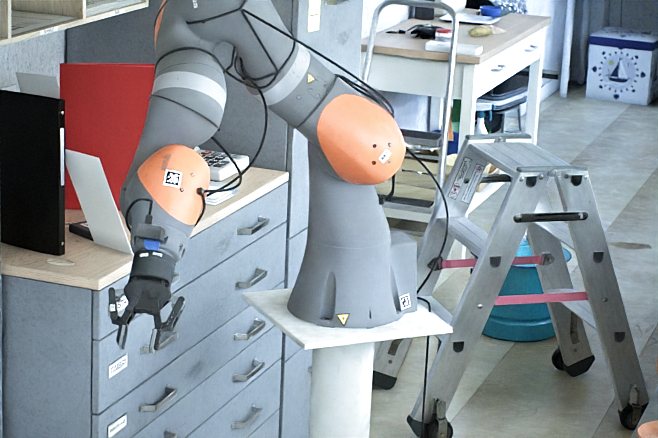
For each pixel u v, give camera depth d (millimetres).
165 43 3074
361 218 3328
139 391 3354
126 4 3931
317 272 3339
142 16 4051
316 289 3338
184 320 3520
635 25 9980
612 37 9392
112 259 3247
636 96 9424
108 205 3232
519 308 5435
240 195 3758
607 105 9360
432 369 4602
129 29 4072
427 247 4917
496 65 6348
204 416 3696
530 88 7094
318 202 3352
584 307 4922
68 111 3516
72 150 3539
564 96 9515
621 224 6938
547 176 4530
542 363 5287
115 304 2847
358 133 3204
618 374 4767
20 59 3961
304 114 3200
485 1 7950
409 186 6339
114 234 3282
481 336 5508
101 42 4108
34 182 3237
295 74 3171
